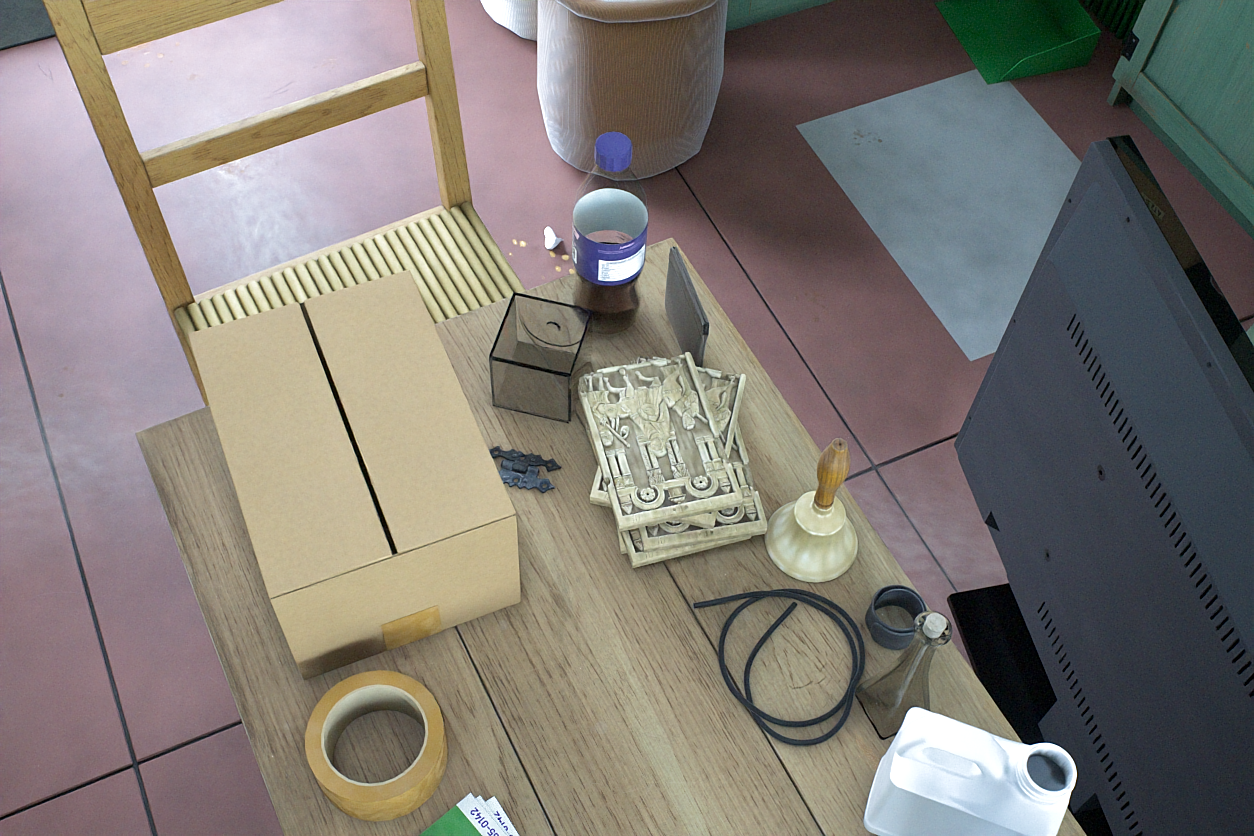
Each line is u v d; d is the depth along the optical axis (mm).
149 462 1198
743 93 2552
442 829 1025
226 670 1092
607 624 1129
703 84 2256
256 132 1539
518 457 1214
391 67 2550
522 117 2491
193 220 2316
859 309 2269
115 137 1448
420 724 1071
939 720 916
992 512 1824
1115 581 1517
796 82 2576
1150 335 1424
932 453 2113
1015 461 1727
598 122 2249
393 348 1090
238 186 2364
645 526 1146
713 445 1166
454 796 1042
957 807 932
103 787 1763
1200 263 1411
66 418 2079
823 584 1159
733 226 2362
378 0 2656
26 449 2045
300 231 2312
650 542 1134
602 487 1152
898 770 943
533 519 1183
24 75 2496
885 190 2426
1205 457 1349
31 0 2612
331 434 1041
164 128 2435
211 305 1652
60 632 1881
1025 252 2357
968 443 1868
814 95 2558
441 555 1014
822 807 1050
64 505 2000
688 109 2273
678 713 1088
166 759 1787
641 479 1149
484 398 1252
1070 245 1529
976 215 2401
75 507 1993
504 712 1082
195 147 1511
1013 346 1681
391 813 1018
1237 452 1322
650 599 1144
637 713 1087
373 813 1011
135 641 1879
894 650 1127
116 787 1763
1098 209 1504
